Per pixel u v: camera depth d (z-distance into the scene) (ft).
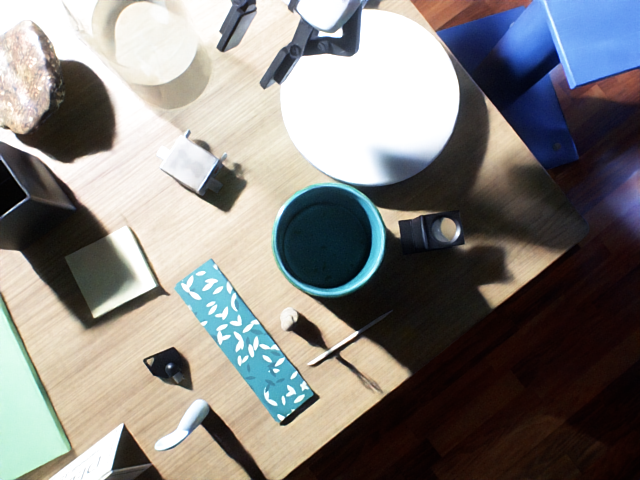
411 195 1.922
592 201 4.459
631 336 4.374
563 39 2.134
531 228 1.925
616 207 4.460
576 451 4.283
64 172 1.893
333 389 1.857
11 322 1.833
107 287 1.831
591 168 4.482
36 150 1.896
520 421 4.290
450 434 4.266
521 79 3.370
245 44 1.951
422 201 1.921
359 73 1.818
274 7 1.966
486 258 1.911
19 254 1.864
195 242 1.885
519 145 1.949
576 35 2.137
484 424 4.280
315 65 1.825
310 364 1.862
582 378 4.333
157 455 1.821
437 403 4.283
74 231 1.876
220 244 1.887
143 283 1.836
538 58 3.065
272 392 1.831
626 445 4.299
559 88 4.532
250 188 1.907
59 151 1.898
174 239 1.884
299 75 1.825
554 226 1.928
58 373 1.834
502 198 1.931
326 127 1.806
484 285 1.902
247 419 1.840
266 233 1.895
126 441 1.822
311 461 4.217
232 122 1.925
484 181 1.934
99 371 1.839
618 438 4.301
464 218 1.920
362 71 1.819
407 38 1.845
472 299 1.897
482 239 1.916
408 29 1.851
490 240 1.917
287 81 1.826
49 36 1.932
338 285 1.818
